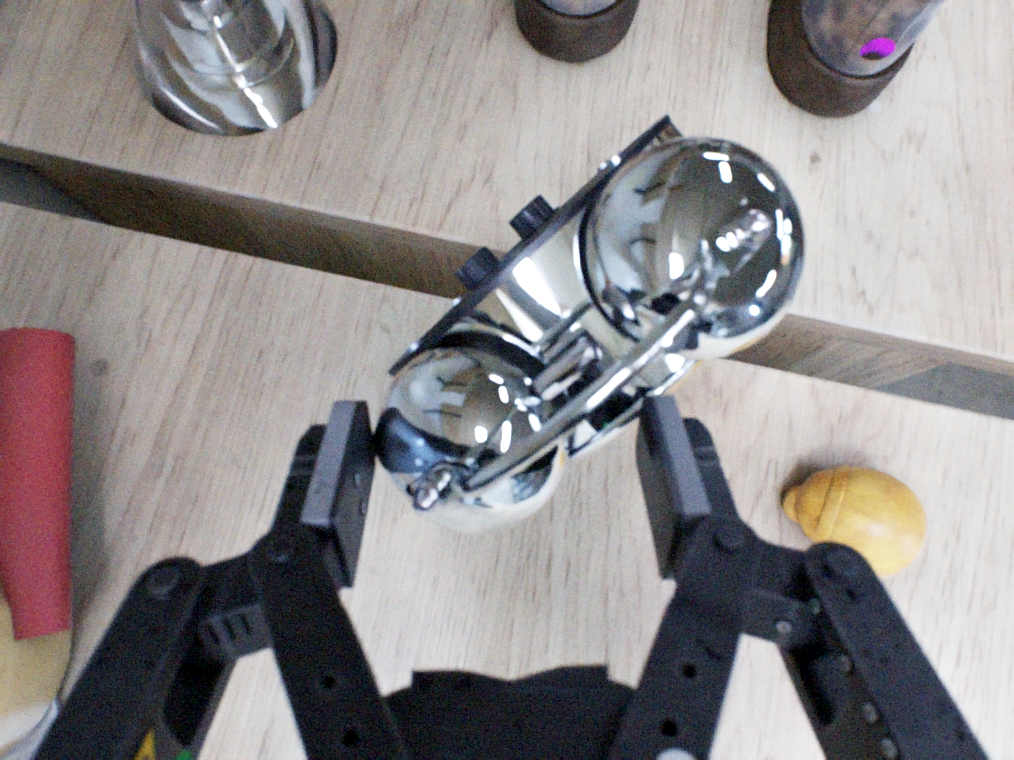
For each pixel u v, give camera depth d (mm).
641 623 320
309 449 147
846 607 113
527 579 322
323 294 349
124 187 450
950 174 400
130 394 334
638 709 94
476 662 314
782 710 314
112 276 347
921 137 405
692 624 105
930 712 99
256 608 118
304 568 118
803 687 123
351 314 347
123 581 315
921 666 105
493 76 403
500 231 381
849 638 108
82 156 382
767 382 348
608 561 326
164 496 324
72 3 402
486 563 323
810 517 306
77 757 94
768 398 346
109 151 383
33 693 282
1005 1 428
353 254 481
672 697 96
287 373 339
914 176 399
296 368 340
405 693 103
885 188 396
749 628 128
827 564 118
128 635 108
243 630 121
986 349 377
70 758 94
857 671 105
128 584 315
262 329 344
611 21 377
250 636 122
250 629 121
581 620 319
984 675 321
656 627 320
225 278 349
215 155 385
